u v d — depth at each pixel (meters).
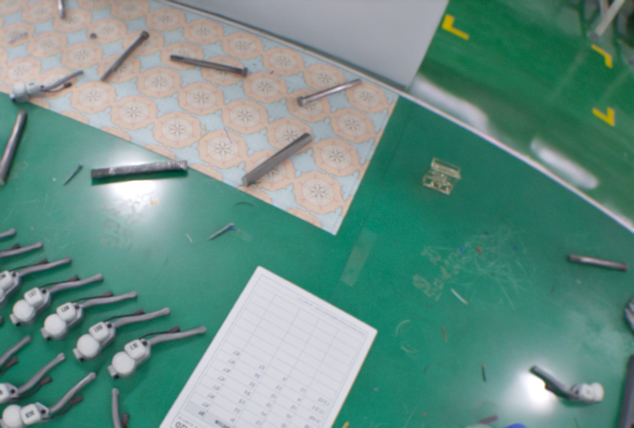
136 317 0.806
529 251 0.876
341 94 0.994
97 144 0.940
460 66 2.145
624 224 0.909
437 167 0.873
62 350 0.801
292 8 1.063
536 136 2.009
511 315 0.829
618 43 2.372
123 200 0.896
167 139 0.943
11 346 0.802
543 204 0.916
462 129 0.976
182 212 0.888
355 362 0.796
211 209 0.891
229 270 0.851
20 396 0.775
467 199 0.912
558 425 0.759
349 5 0.986
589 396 0.742
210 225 0.880
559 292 0.847
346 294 0.838
